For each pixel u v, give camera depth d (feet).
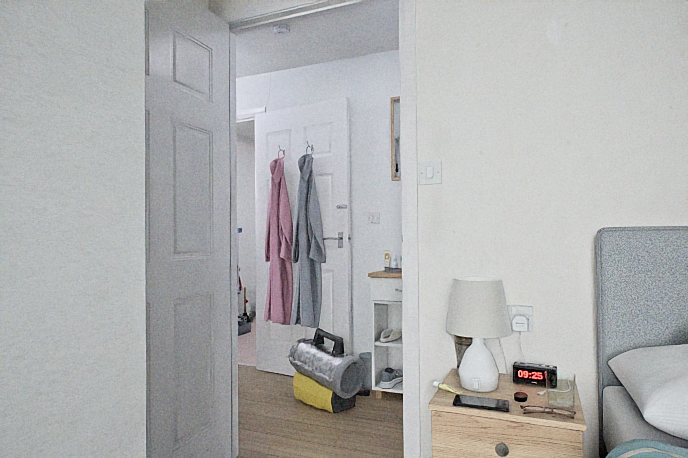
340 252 10.271
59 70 2.797
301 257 10.230
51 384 2.725
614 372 4.199
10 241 2.526
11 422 2.518
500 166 5.223
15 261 2.548
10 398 2.515
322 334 9.165
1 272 2.481
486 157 5.284
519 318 4.921
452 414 4.135
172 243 5.634
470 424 4.072
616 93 4.773
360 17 8.821
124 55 3.238
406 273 5.606
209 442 6.187
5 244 2.502
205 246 6.179
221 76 6.544
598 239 4.594
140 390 3.327
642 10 4.688
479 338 4.628
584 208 4.882
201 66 6.151
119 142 3.189
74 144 2.881
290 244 10.679
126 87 3.250
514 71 5.172
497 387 4.648
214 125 6.379
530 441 3.876
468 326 4.423
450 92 5.454
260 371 11.438
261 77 11.775
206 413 6.152
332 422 8.230
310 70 11.213
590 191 4.861
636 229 4.460
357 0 6.071
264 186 11.453
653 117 4.642
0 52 2.492
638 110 4.694
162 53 5.470
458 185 5.408
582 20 4.904
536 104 5.078
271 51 10.383
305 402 9.087
